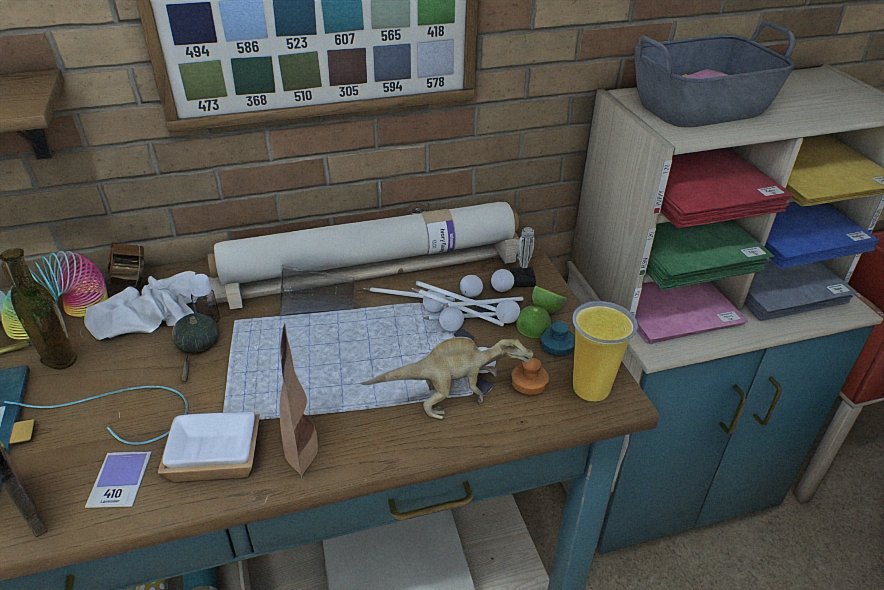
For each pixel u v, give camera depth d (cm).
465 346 102.5
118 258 125.4
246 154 130.4
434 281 133.7
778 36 148.0
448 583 149.3
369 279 134.0
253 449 97.0
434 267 136.7
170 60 115.6
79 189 125.5
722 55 138.8
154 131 123.1
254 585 156.9
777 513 199.0
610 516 170.8
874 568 185.9
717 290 155.9
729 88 122.7
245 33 116.2
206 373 113.7
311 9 116.9
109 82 116.2
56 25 109.0
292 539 106.3
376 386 111.2
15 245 128.4
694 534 193.4
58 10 107.9
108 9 109.7
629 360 147.0
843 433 183.2
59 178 123.4
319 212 142.3
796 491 202.2
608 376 105.6
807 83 144.6
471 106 137.6
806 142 149.4
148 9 109.4
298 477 97.9
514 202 154.6
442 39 126.5
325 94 126.5
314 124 130.7
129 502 94.1
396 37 123.9
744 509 189.1
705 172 136.0
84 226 130.0
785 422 167.3
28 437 101.4
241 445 99.0
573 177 155.1
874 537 193.2
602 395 108.7
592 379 106.1
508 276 128.8
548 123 144.9
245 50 118.0
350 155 136.6
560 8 130.6
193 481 97.2
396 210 147.2
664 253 137.4
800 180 136.3
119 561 98.0
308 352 117.3
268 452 101.2
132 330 119.6
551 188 155.2
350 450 101.7
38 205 125.2
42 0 106.5
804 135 127.8
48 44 110.3
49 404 108.1
